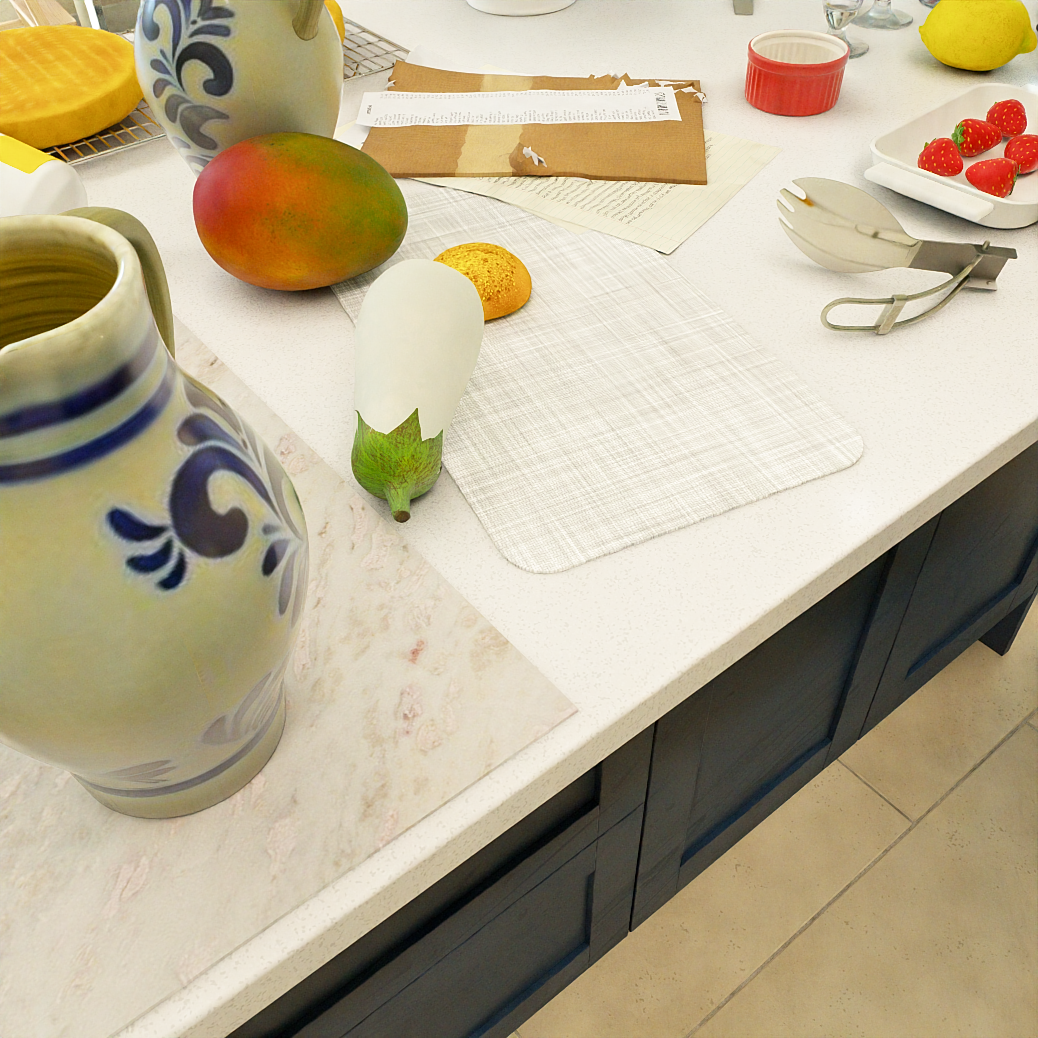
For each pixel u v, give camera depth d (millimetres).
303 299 741
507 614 525
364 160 707
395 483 554
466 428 629
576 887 1003
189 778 421
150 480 332
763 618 526
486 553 556
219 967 401
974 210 756
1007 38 956
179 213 837
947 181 783
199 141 739
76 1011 388
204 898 418
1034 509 1305
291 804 448
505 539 561
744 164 874
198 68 699
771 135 914
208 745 398
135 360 320
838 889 1365
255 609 364
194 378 377
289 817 444
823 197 709
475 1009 1011
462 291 604
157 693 349
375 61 1058
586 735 473
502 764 462
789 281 743
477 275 692
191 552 341
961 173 842
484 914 874
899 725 1544
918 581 1134
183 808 438
